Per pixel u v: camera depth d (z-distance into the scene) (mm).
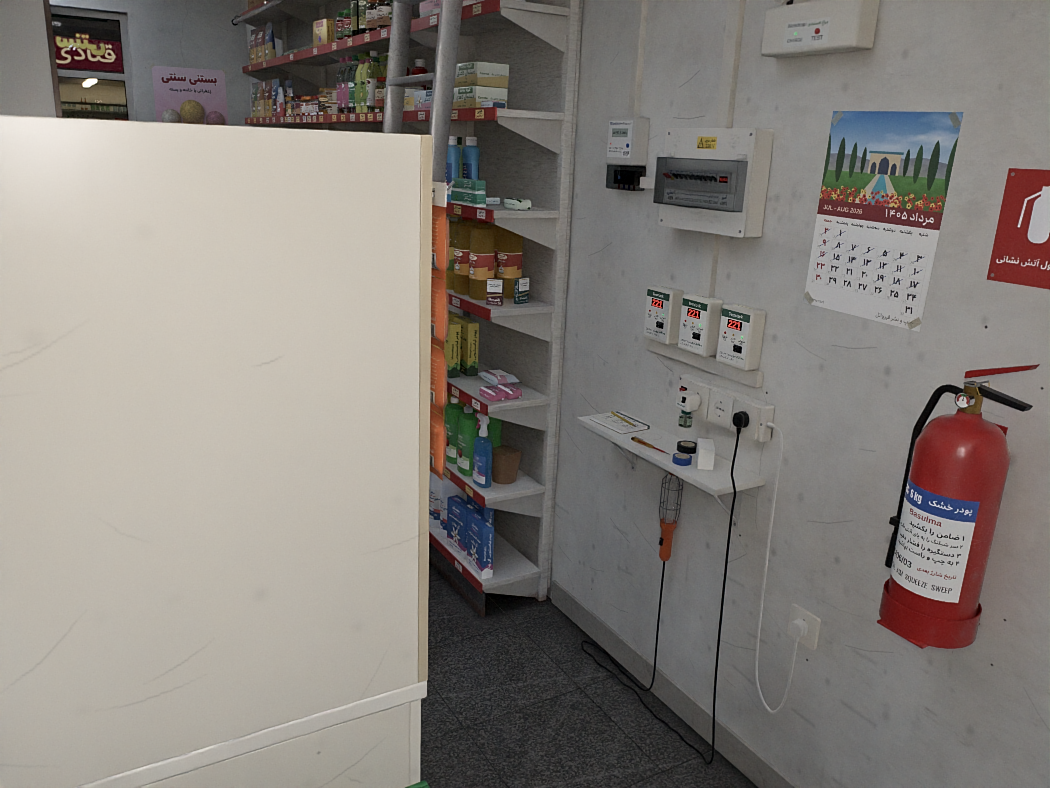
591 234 2603
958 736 1684
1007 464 1449
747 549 2153
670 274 2298
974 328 1562
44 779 971
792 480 1994
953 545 1477
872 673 1852
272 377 980
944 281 1603
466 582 3024
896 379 1718
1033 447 1491
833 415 1867
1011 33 1446
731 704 2273
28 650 923
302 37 4897
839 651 1926
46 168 811
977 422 1463
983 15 1484
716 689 2321
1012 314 1497
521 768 2232
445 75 2417
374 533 1107
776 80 1904
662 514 2446
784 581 2052
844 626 1906
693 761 2284
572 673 2647
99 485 915
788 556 2032
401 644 1177
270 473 1011
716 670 2139
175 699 1027
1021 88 1442
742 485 2030
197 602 1008
